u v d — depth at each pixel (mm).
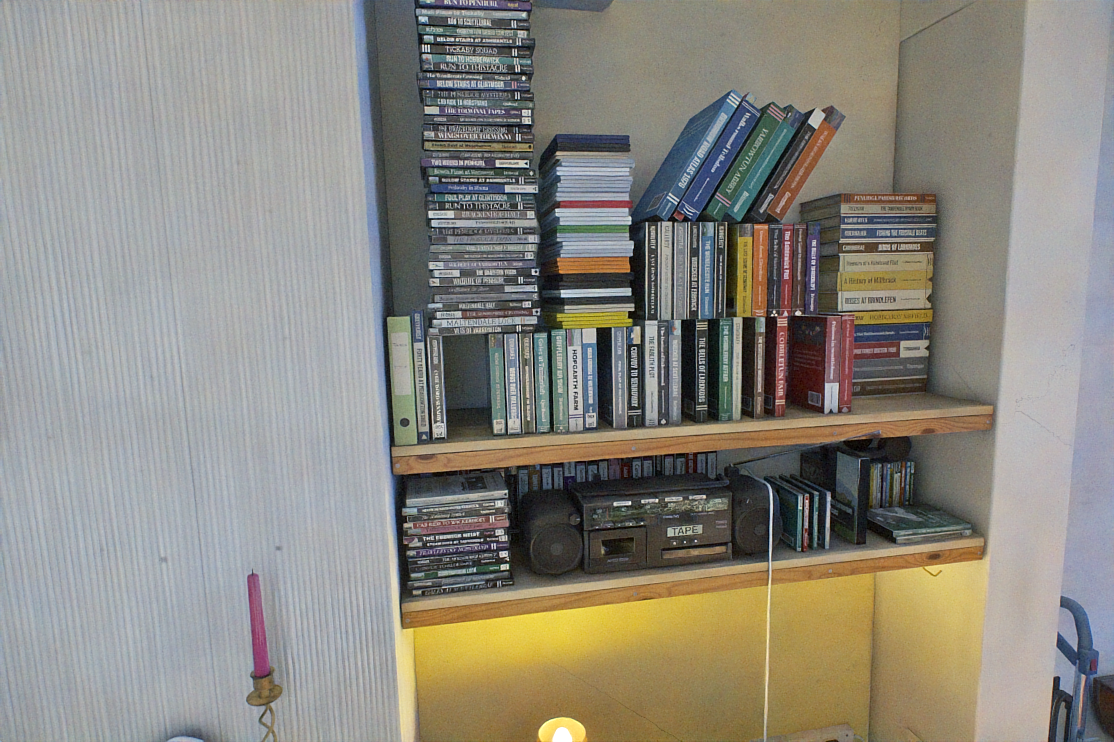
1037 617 1407
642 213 1272
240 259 898
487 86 1078
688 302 1200
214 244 889
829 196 1416
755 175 1196
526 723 1591
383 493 979
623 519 1227
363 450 965
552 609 1199
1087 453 1810
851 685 1762
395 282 1393
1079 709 1658
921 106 1478
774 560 1278
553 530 1197
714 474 1472
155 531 924
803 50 1498
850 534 1353
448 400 1449
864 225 1397
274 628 975
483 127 1093
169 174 868
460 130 1085
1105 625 1907
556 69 1398
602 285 1171
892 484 1528
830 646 1732
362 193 917
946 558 1353
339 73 891
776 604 1682
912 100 1504
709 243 1195
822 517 1324
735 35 1463
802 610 1700
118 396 892
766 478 1419
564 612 1571
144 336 888
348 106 899
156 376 898
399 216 1377
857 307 1420
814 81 1513
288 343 925
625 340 1180
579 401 1177
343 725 1016
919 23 1471
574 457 1167
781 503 1361
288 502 954
